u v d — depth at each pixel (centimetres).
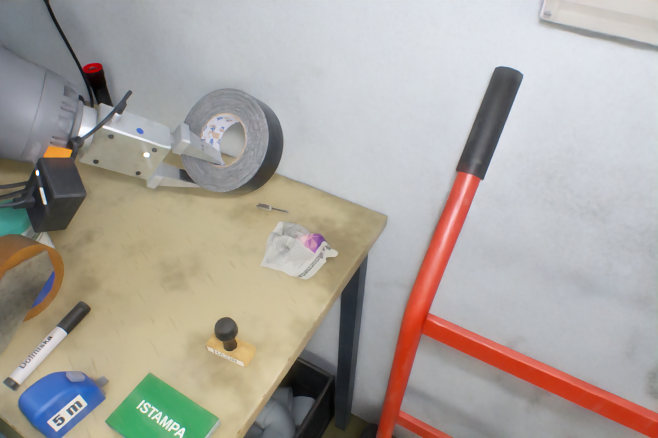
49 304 65.0
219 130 63.7
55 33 94.9
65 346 60.4
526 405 93.4
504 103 46.7
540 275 70.9
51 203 42.5
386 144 70.1
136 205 79.7
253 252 72.5
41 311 63.9
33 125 44.7
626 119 50.9
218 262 71.0
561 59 50.5
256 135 58.1
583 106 52.4
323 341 119.9
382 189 76.3
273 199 81.3
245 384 57.2
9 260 56.9
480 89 57.4
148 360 59.2
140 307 65.0
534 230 66.3
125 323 63.1
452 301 84.9
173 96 88.4
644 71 47.1
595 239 62.2
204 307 65.2
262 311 64.9
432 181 70.1
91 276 68.7
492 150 47.4
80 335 61.6
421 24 56.0
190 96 85.9
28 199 43.5
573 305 71.2
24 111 43.9
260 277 69.1
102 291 66.8
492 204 67.2
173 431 51.4
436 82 59.8
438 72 58.8
